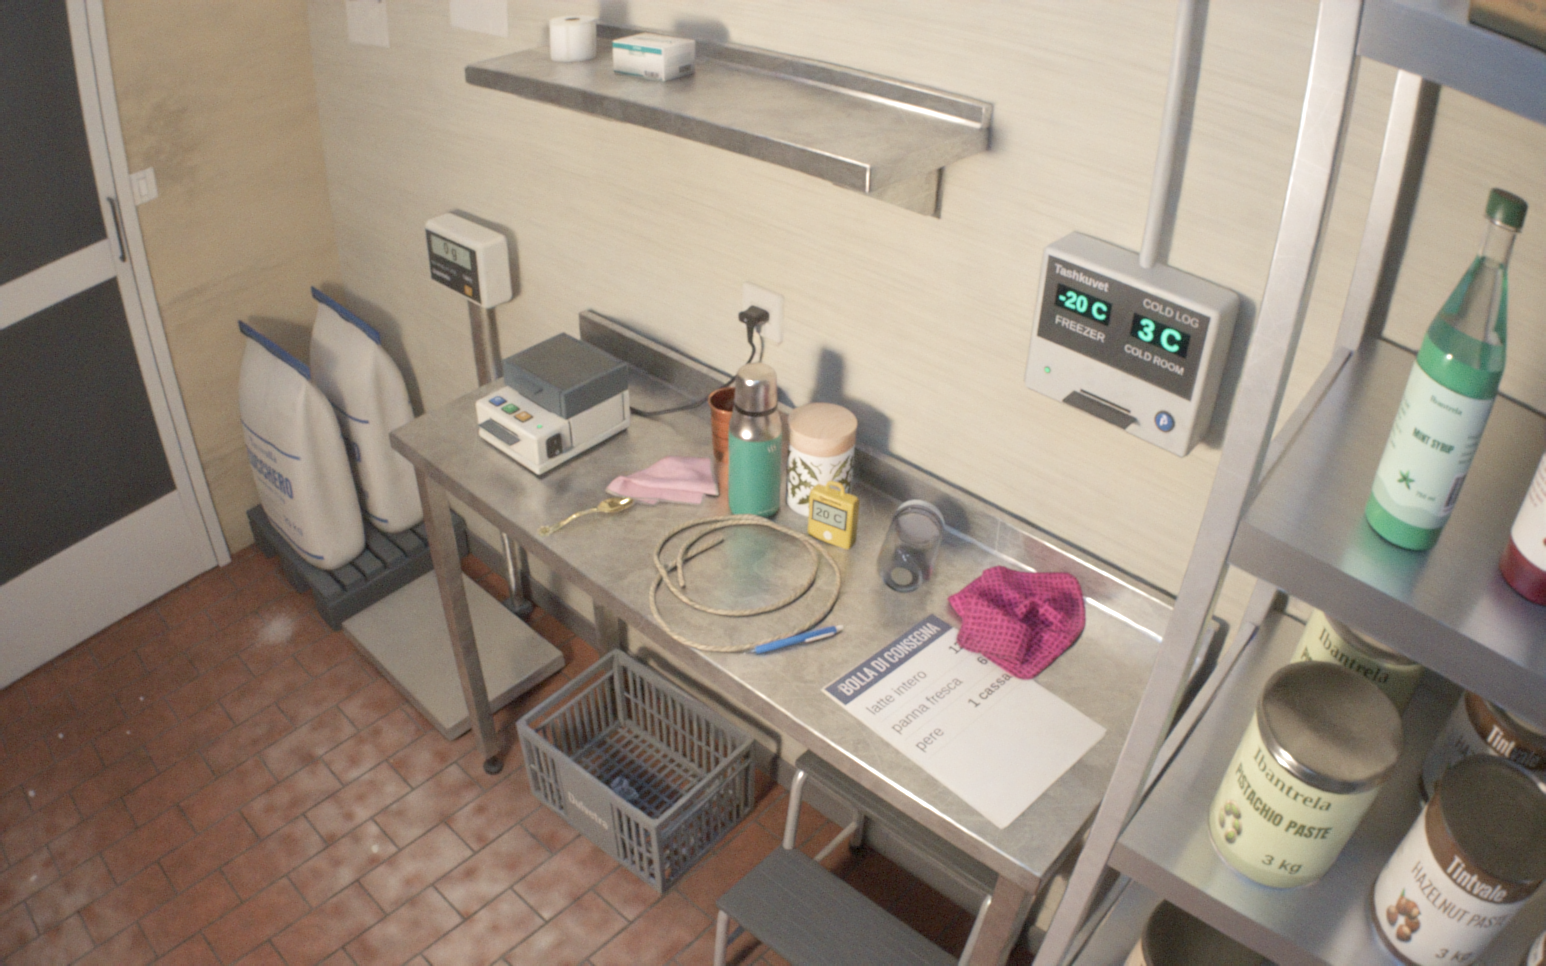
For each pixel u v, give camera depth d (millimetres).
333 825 2143
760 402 1486
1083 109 1176
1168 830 989
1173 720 1477
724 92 1363
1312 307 1080
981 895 1975
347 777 2258
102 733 2284
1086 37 1127
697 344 1865
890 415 1622
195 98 2233
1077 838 1146
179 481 2622
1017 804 1167
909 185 1315
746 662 1354
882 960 1681
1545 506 632
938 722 1272
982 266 1385
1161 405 1195
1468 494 783
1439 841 777
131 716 2342
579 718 2286
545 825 2190
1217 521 761
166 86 2155
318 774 2257
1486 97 487
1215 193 1106
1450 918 765
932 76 1300
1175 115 1063
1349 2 523
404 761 2310
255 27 2271
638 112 1326
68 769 2172
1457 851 750
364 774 2271
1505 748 864
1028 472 1483
